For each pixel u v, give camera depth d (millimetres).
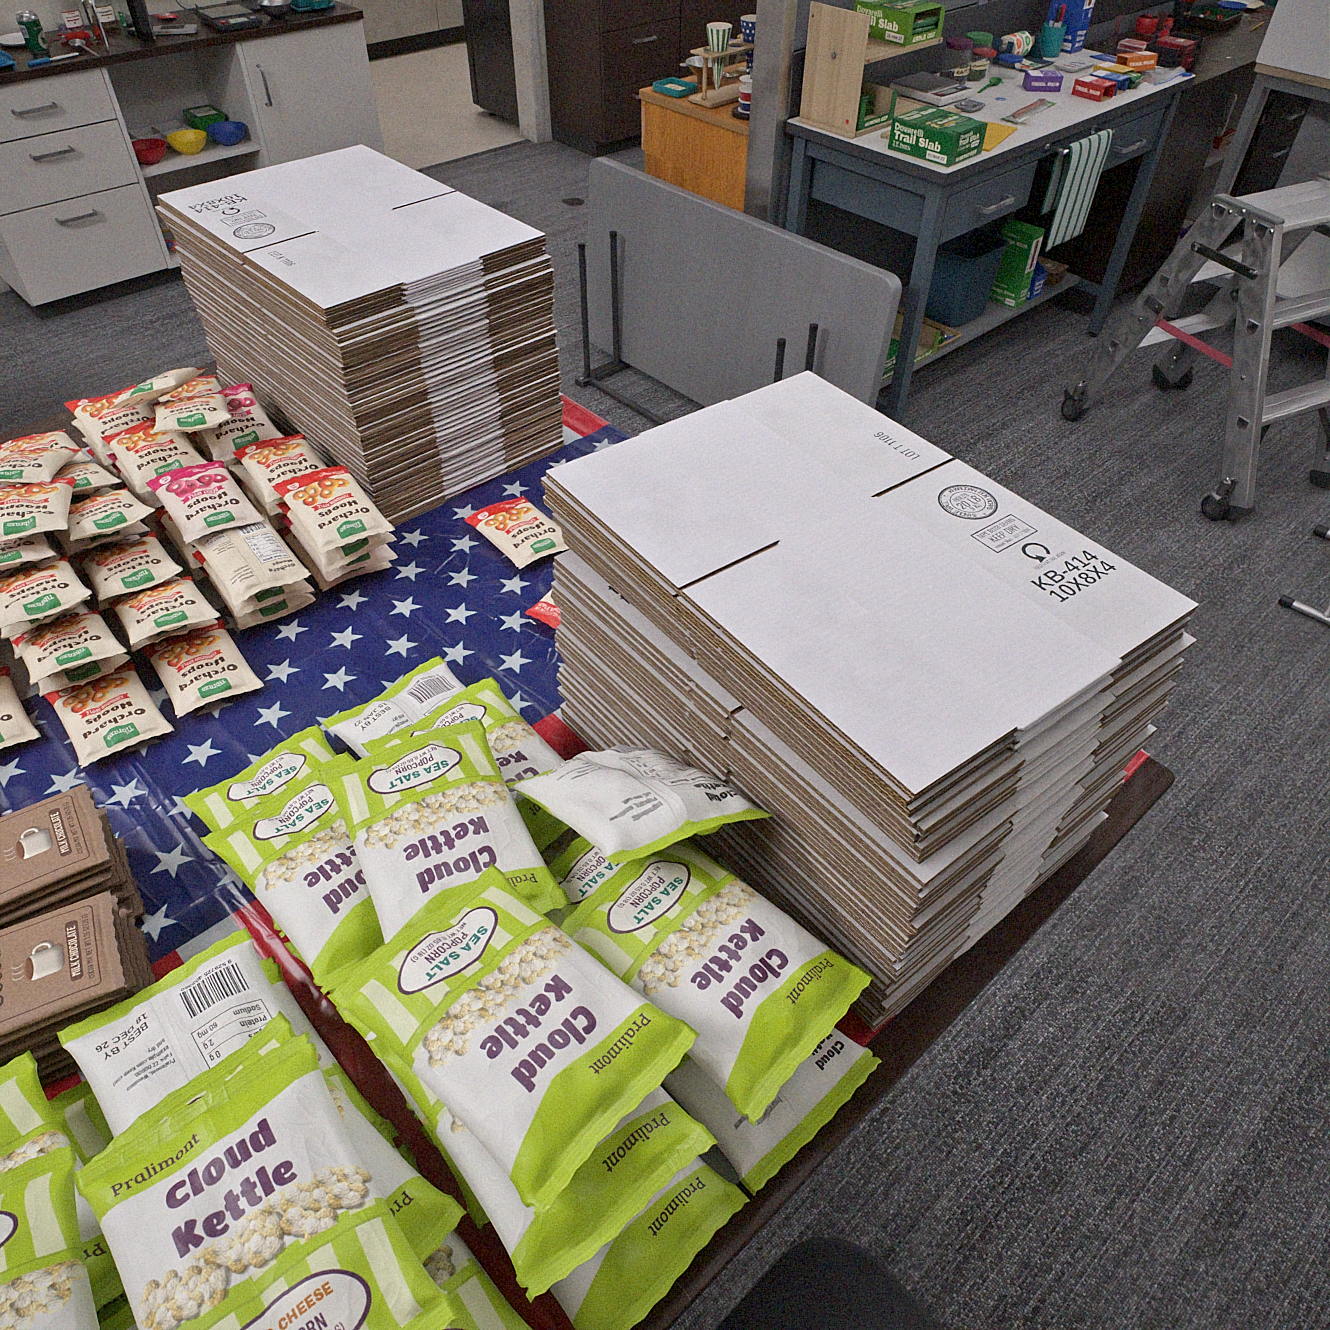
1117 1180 1651
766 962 752
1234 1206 1625
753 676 755
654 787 810
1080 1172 1659
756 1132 775
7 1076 758
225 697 1142
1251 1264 1566
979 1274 1552
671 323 3238
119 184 3610
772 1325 944
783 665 735
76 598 1084
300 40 3766
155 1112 684
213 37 3551
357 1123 677
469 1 5094
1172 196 3653
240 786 998
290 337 1273
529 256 1309
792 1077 796
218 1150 601
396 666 1180
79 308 3798
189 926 936
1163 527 2908
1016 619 774
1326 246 3772
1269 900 2030
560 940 711
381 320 1197
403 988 685
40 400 3336
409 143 5140
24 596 1076
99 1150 759
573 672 1048
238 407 1374
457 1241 677
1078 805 889
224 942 835
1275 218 2549
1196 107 3408
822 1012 742
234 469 1334
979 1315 1514
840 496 886
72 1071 834
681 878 801
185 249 1416
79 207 3563
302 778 959
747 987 734
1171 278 2856
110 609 1245
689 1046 673
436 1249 633
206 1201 584
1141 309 2977
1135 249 3677
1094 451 3187
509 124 5367
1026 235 3295
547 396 1445
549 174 4851
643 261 3214
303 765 1014
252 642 1206
